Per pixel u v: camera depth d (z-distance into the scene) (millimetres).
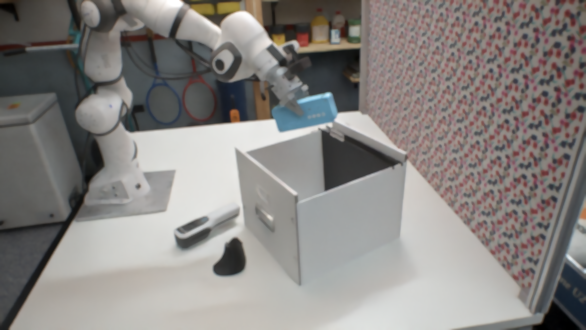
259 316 981
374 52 1938
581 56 771
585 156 754
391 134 1832
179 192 1520
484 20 1057
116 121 1320
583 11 755
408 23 1522
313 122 1049
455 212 1324
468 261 1121
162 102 3262
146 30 2990
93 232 1317
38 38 2895
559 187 863
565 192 812
